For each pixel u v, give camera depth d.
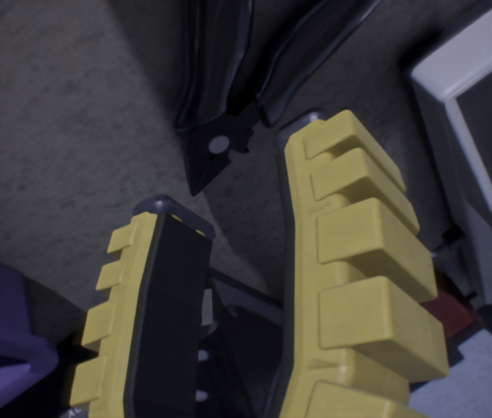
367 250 0.072
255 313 0.241
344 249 0.074
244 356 0.196
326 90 0.179
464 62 0.165
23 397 0.229
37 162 0.151
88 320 0.115
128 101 0.148
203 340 0.189
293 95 0.159
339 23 0.144
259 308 0.252
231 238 0.226
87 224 0.180
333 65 0.171
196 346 0.114
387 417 0.058
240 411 0.171
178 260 0.119
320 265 0.077
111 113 0.148
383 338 0.063
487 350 0.529
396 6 0.163
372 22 0.164
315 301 0.074
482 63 0.161
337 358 0.067
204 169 0.170
